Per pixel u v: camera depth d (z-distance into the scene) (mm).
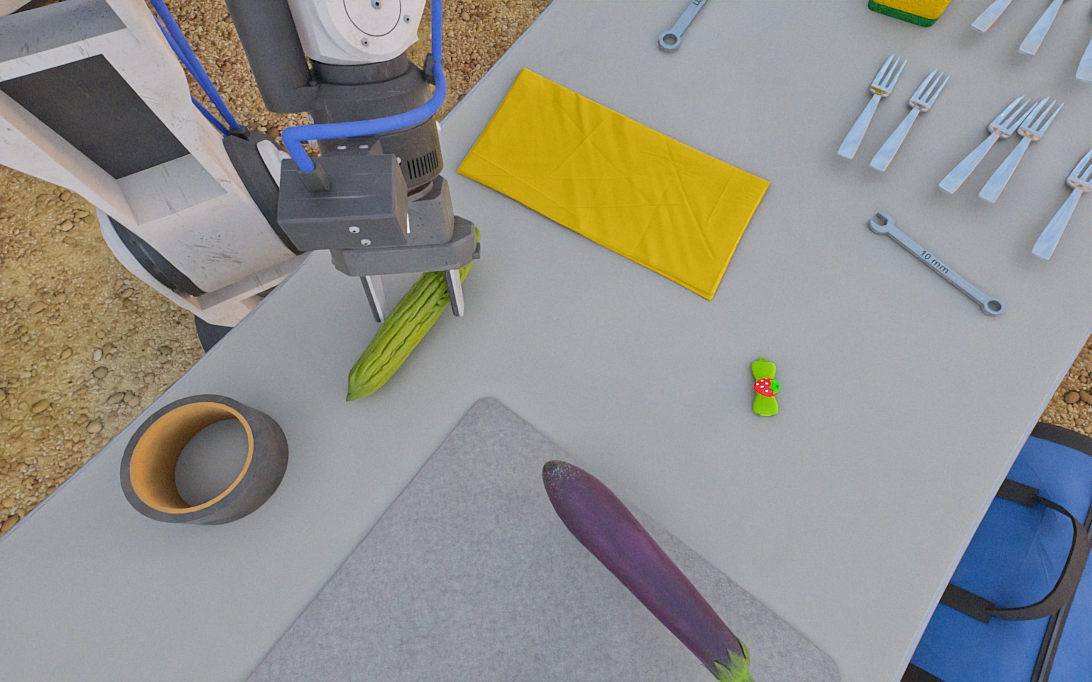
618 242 633
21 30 534
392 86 440
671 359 597
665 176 660
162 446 542
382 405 581
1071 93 692
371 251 519
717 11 731
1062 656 998
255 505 542
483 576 532
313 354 596
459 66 1611
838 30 721
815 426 578
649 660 513
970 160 650
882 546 546
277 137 1536
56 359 1355
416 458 565
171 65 539
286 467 561
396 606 525
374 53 408
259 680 509
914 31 720
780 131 681
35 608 529
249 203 683
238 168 700
